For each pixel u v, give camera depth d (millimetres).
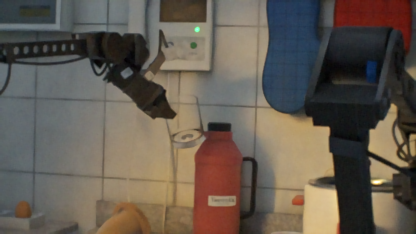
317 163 2217
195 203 2158
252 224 2243
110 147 2359
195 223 2156
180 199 2314
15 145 2433
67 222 2354
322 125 955
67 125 2390
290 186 2237
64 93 2389
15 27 2329
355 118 935
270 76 2177
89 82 2369
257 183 2259
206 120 2288
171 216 2298
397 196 1508
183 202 2312
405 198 1471
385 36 973
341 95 948
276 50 2171
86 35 1892
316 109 949
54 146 2402
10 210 2444
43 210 2417
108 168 2363
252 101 2255
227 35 2266
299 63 2157
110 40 1933
